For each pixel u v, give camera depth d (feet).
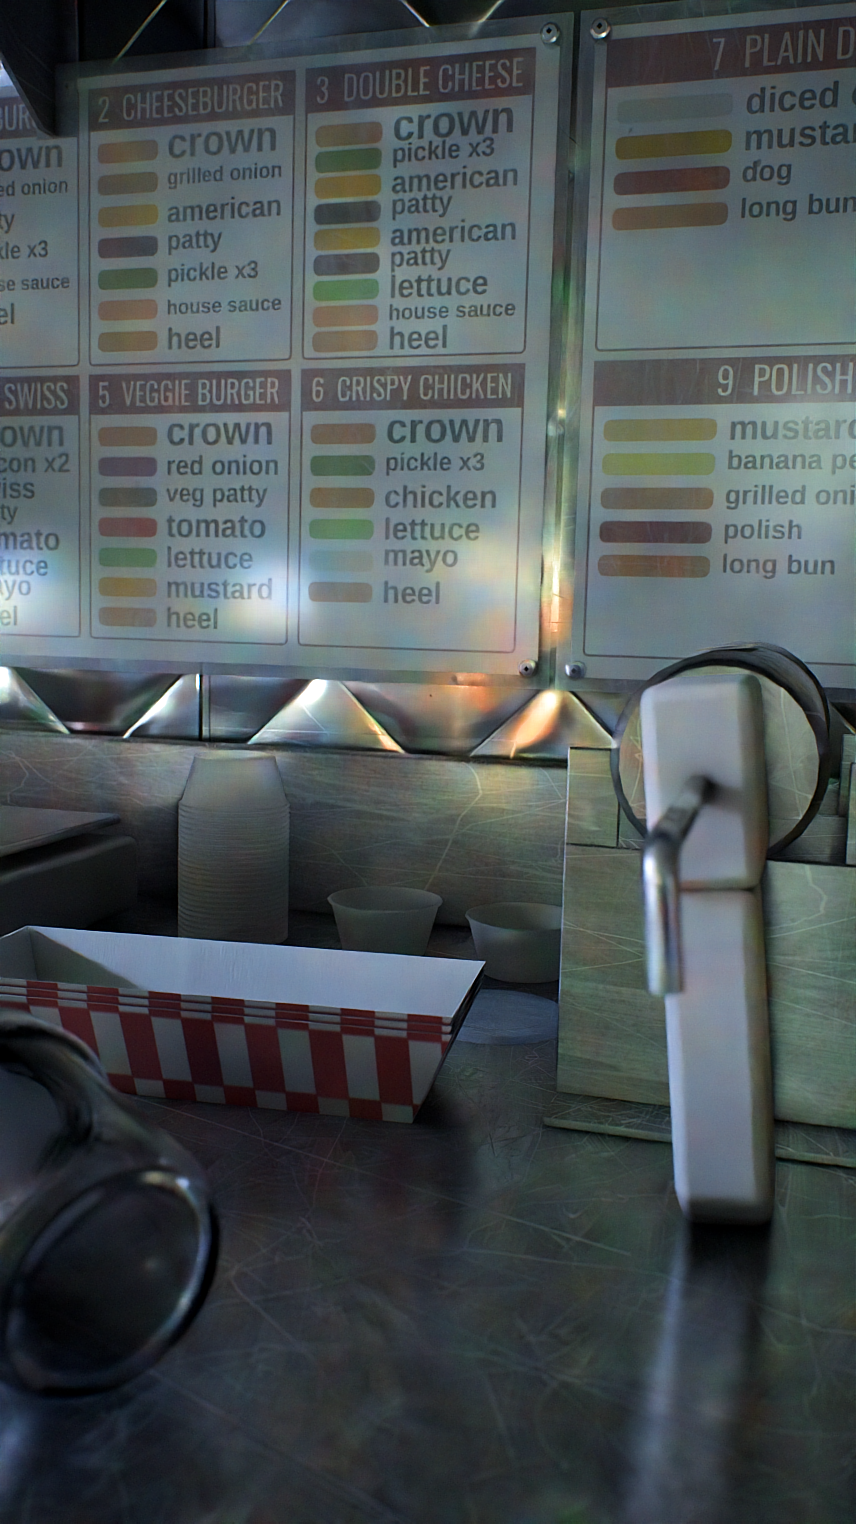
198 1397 1.002
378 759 2.530
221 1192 1.354
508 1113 1.590
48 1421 0.968
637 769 1.456
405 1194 1.361
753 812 1.208
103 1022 1.567
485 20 2.434
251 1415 0.982
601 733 2.508
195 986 1.765
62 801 2.736
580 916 1.596
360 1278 1.187
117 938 1.804
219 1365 1.045
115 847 2.431
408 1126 1.541
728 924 1.232
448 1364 1.055
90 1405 0.988
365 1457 0.937
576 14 2.383
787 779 1.412
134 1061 1.590
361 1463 0.930
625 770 1.460
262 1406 0.993
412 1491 0.902
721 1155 1.247
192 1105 1.588
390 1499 0.893
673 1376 1.047
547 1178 1.409
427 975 1.715
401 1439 0.958
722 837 1.214
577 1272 1.209
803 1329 1.122
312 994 1.734
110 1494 0.890
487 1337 1.096
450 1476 0.919
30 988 1.574
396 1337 1.093
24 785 2.757
